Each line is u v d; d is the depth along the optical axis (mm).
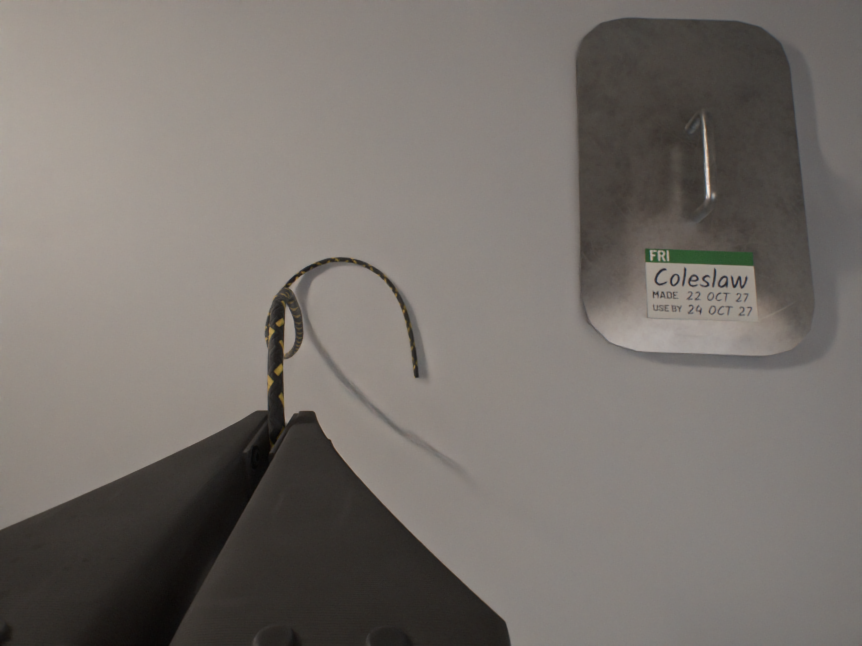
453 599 73
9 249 443
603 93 455
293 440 119
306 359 423
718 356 420
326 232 443
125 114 466
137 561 81
